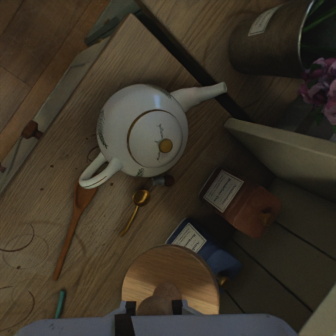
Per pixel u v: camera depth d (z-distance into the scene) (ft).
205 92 1.296
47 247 1.569
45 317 1.713
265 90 1.932
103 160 1.398
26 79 3.799
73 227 1.550
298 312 1.541
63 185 1.489
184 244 1.744
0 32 3.542
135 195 1.676
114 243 1.736
